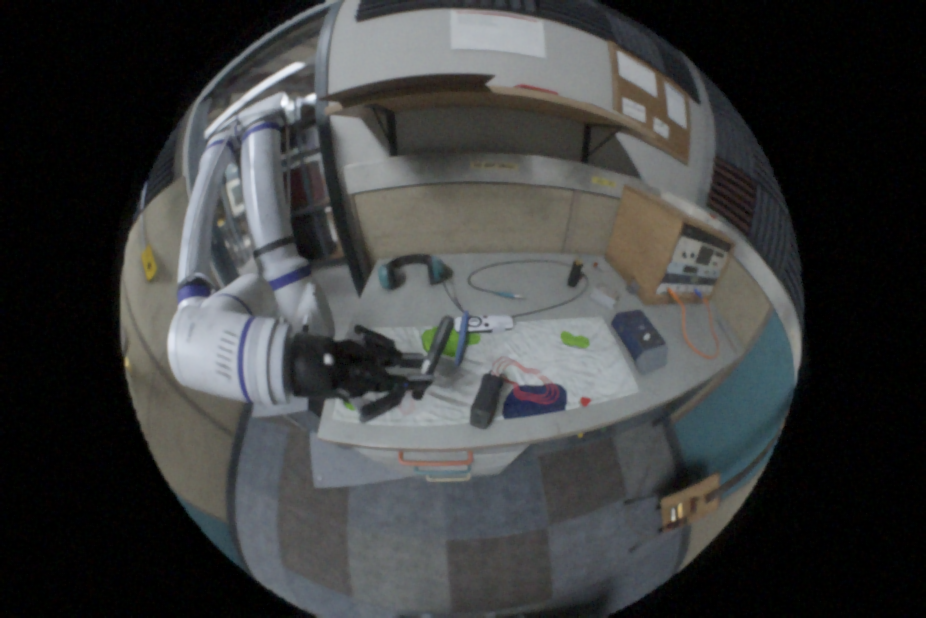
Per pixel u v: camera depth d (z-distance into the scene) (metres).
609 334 0.513
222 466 0.523
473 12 0.205
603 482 0.758
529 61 0.371
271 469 0.743
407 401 0.404
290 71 1.028
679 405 0.745
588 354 0.470
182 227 0.430
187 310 0.114
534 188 0.667
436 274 0.635
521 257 0.792
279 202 0.375
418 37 0.295
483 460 0.540
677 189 0.624
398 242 0.783
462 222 0.748
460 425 0.370
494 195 0.685
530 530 0.642
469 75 0.242
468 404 0.400
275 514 0.534
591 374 0.432
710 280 0.539
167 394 0.290
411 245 0.795
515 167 0.611
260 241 0.360
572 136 0.559
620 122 0.331
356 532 0.604
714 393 0.557
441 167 0.606
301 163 1.498
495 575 0.465
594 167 0.591
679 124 0.380
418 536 0.634
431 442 0.346
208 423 0.562
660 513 0.487
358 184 0.613
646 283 0.581
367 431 0.354
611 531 0.530
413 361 0.294
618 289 0.657
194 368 0.104
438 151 0.608
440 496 0.796
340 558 0.459
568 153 0.605
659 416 0.853
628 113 0.439
